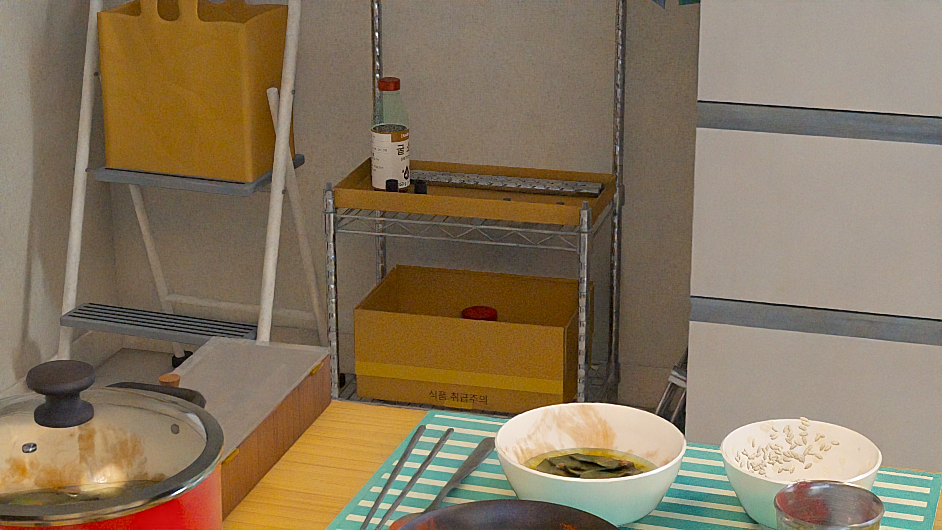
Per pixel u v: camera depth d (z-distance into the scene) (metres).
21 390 3.417
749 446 1.422
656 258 3.404
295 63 3.184
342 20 3.438
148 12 3.185
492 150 3.431
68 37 3.478
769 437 1.429
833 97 2.632
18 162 3.349
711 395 2.825
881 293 2.700
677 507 1.420
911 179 2.636
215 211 3.638
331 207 3.138
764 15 2.625
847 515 1.274
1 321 3.343
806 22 2.611
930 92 2.591
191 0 3.148
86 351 3.641
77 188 3.320
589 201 3.196
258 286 3.661
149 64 3.219
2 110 3.281
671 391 3.066
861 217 2.674
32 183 3.402
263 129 3.257
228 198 3.620
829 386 2.766
